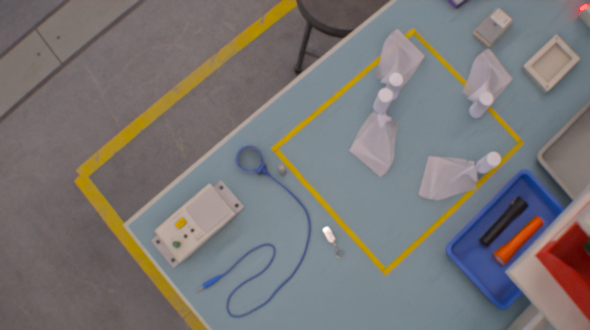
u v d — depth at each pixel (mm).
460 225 1201
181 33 2143
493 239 1167
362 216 1208
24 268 1956
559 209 1174
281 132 1248
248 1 2168
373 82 1271
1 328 1909
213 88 2094
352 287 1176
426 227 1201
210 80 2101
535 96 1262
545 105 1257
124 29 2150
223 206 1181
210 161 1236
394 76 1184
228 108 2077
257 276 1183
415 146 1239
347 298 1172
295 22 2147
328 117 1255
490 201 1176
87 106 2085
